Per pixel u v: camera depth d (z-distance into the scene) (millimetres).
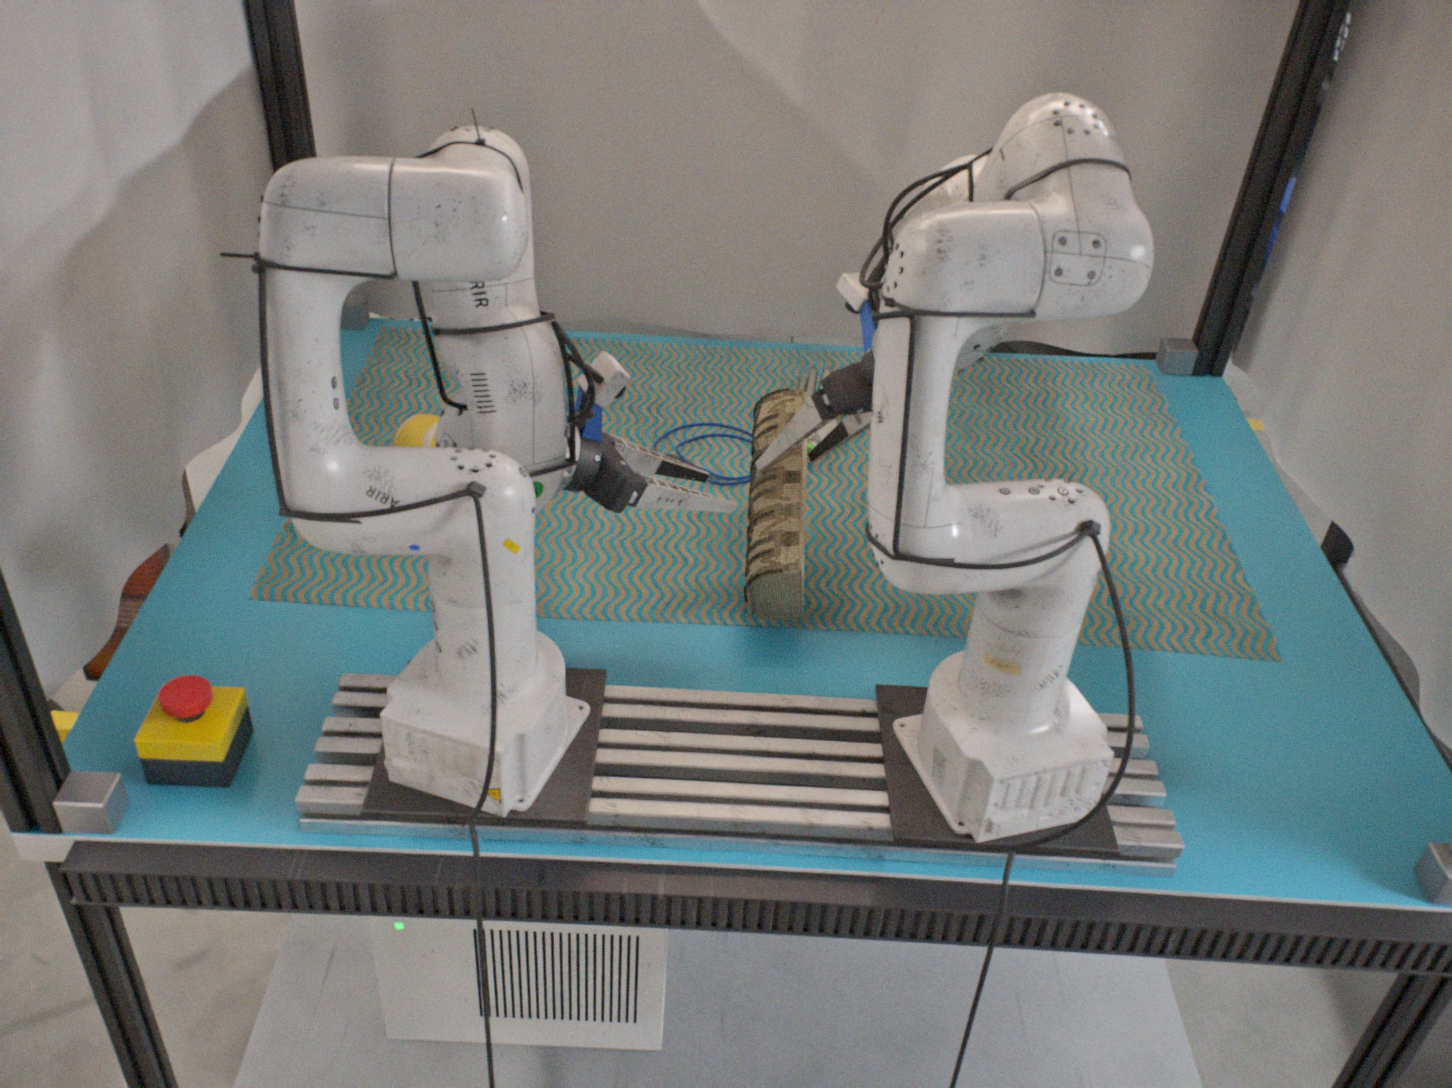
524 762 1041
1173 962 2118
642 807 1074
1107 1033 1752
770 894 1065
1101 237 858
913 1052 1714
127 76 1276
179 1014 1963
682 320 1811
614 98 1643
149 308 1376
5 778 1039
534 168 1679
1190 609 1378
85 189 1178
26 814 1071
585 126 1659
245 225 1591
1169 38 1576
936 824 1068
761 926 1089
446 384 1666
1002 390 1722
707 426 1619
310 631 1286
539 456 1039
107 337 1238
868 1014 1754
